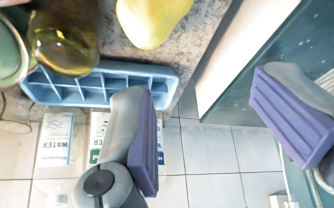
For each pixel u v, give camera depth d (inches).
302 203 26.31
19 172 16.62
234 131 26.19
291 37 7.91
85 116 18.62
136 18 7.36
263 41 8.75
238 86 11.02
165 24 7.87
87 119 19.24
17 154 17.02
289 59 9.19
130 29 7.71
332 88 12.13
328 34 7.90
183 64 13.08
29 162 17.13
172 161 21.76
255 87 2.49
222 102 12.62
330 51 8.88
